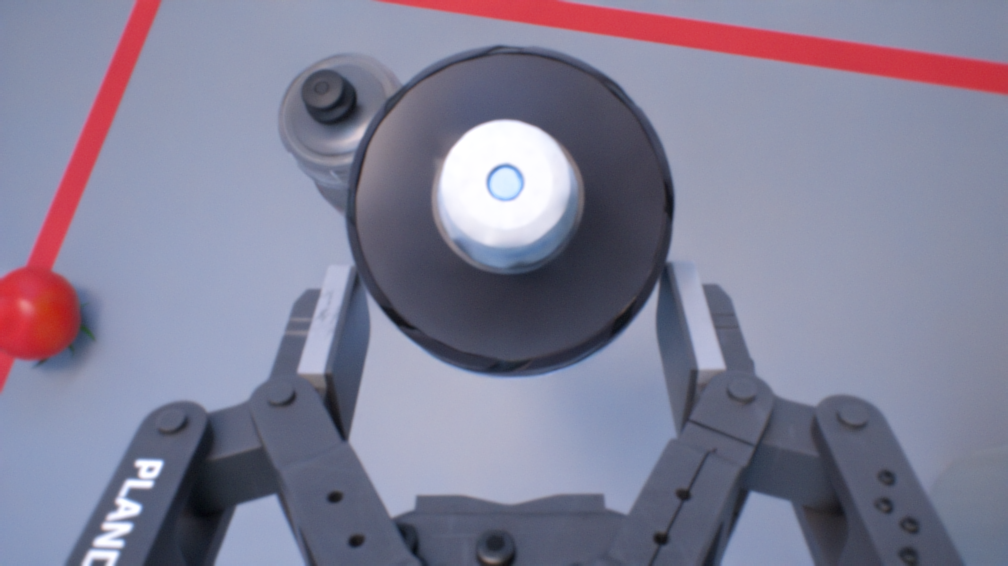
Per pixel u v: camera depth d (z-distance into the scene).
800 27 0.569
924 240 0.515
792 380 0.505
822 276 0.520
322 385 0.159
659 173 0.165
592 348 0.164
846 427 0.143
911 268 0.512
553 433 0.520
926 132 0.534
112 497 0.134
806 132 0.548
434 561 0.125
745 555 0.482
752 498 0.490
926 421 0.486
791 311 0.517
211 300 0.586
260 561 0.529
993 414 0.481
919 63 0.548
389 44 0.620
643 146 0.165
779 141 0.549
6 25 0.688
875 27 0.560
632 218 0.162
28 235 0.627
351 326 0.176
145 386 0.576
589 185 0.159
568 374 0.529
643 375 0.521
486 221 0.142
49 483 0.568
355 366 0.180
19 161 0.647
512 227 0.142
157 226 0.610
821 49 0.562
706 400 0.148
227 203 0.606
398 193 0.163
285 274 0.582
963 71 0.541
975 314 0.498
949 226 0.515
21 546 0.558
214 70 0.640
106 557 0.125
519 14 0.609
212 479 0.149
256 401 0.150
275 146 0.612
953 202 0.519
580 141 0.161
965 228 0.513
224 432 0.151
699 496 0.126
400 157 0.164
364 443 0.539
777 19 0.574
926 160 0.529
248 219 0.599
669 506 0.125
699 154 0.556
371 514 0.124
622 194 0.162
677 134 0.562
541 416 0.525
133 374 0.580
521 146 0.143
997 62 0.539
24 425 0.583
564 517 0.131
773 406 0.147
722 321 0.173
